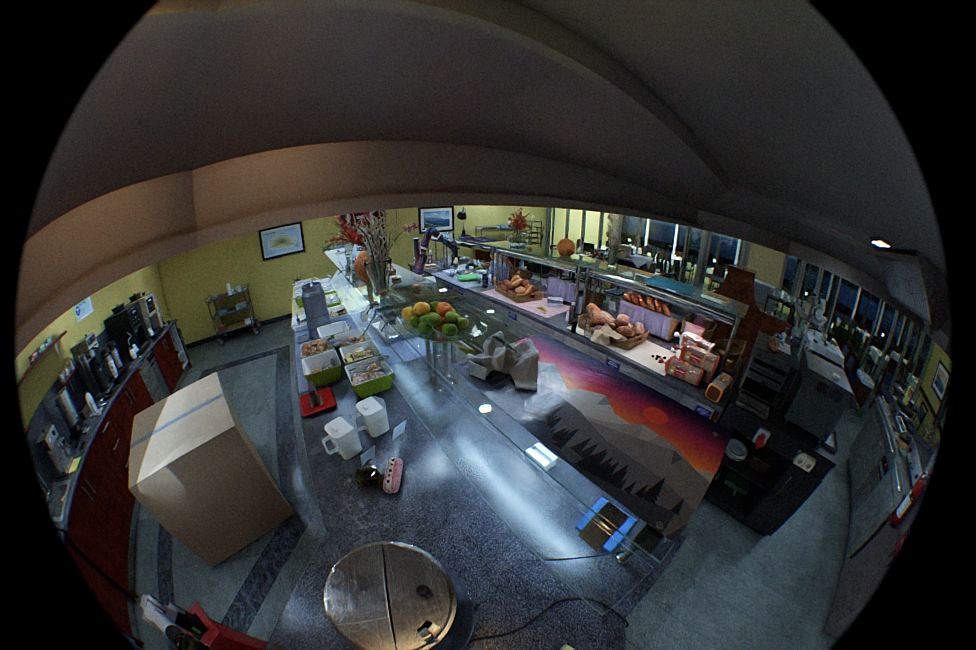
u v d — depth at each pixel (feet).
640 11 0.765
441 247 21.737
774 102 0.996
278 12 0.438
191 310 12.084
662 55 1.213
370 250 4.640
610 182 3.423
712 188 4.580
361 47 0.911
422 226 20.129
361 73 1.096
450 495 3.283
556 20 1.111
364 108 1.383
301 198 1.607
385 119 1.557
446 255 14.951
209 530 3.172
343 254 10.880
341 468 3.534
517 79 1.500
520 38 1.119
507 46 1.177
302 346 6.017
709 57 0.950
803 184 2.455
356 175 1.771
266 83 0.827
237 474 3.916
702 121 2.244
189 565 2.655
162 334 7.707
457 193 2.079
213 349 12.534
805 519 3.234
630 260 12.644
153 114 0.397
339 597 1.203
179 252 1.006
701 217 6.162
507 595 2.091
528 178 2.651
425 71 1.252
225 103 0.765
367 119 1.490
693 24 0.666
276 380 10.266
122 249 0.667
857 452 3.192
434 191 2.175
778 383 3.965
